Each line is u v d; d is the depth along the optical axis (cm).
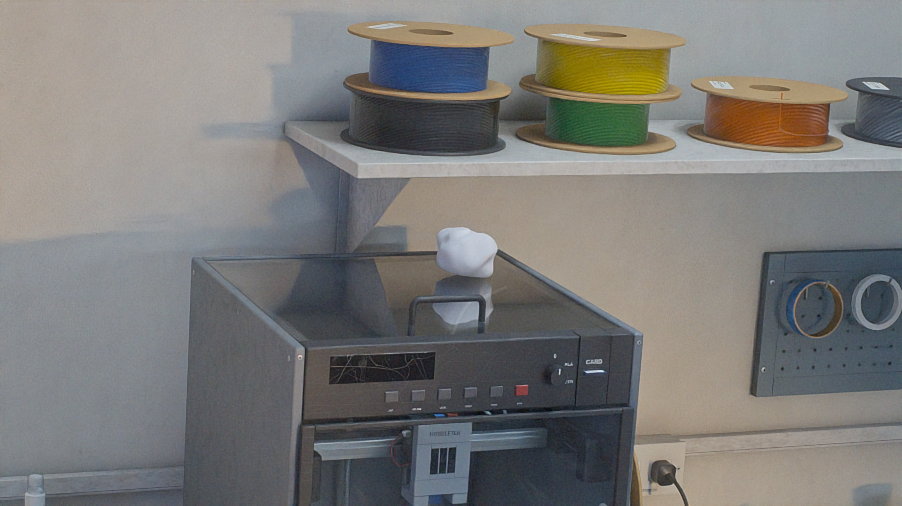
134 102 269.1
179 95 271.0
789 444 313.4
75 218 269.8
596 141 270.4
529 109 288.5
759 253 306.3
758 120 277.4
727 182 301.8
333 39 276.6
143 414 278.8
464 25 274.0
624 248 298.4
